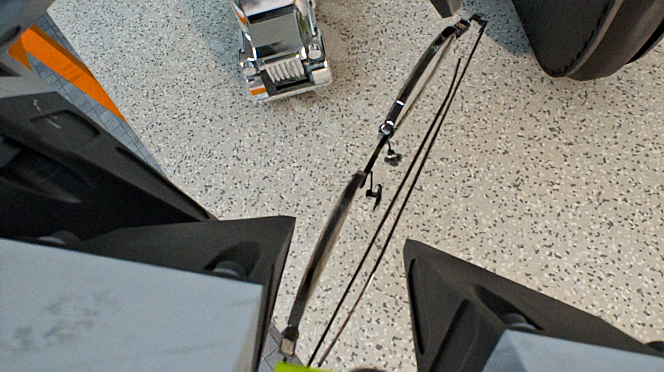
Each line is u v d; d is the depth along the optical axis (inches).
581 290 7.62
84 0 13.38
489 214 8.45
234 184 9.78
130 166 3.49
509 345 2.07
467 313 2.71
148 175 3.77
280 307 8.48
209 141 10.38
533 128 8.99
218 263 2.62
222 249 2.73
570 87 9.20
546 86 9.32
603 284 7.59
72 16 13.19
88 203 3.04
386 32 10.70
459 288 2.96
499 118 9.22
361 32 10.85
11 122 2.49
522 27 10.03
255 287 2.03
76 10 13.26
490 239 8.26
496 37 10.05
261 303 2.20
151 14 12.56
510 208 8.42
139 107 11.22
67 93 58.66
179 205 3.64
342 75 10.43
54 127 2.98
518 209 8.38
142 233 2.73
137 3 12.87
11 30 2.85
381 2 11.12
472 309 2.65
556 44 8.35
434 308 3.29
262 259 2.69
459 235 8.39
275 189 9.54
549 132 8.89
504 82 9.54
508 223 8.31
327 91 10.33
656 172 8.18
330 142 9.75
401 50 10.40
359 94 10.12
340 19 11.15
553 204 8.30
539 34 9.00
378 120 9.75
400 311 8.04
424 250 4.17
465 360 2.54
